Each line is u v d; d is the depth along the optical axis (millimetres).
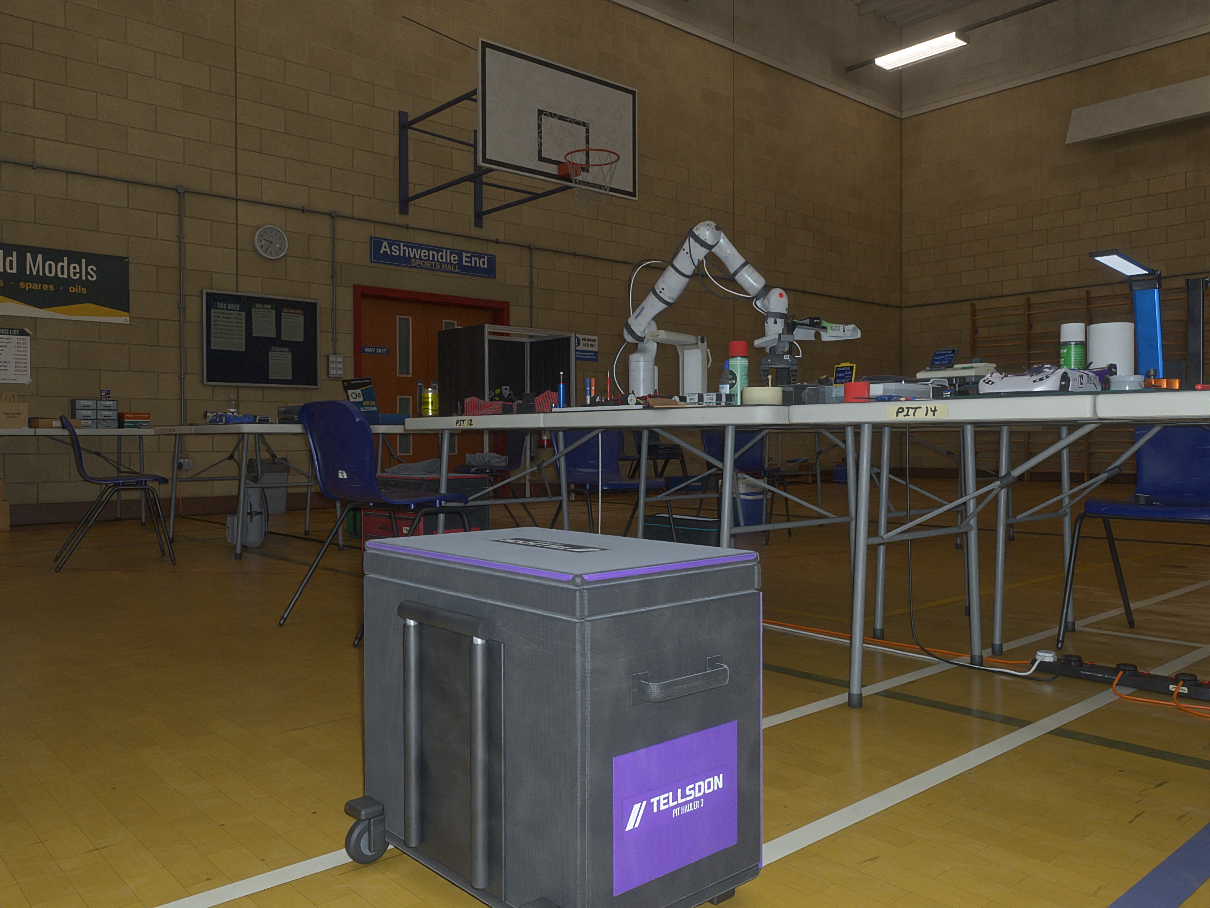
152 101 8031
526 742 1197
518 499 3950
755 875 1342
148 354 8023
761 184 13366
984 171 14688
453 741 1314
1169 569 4716
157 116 8058
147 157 8011
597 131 8678
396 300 9729
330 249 9100
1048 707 2320
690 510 8658
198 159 8284
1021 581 4341
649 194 11919
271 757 1974
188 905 1346
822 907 1336
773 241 13551
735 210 13001
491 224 10331
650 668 1201
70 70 7620
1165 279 12823
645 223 11870
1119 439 13277
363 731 2148
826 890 1386
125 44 7893
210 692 2483
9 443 7359
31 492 7460
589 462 4769
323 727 2178
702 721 1266
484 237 10272
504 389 9591
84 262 7689
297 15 8867
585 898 1132
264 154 8670
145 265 8004
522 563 1220
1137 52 13037
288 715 2274
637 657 1186
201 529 6977
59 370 7583
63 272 7590
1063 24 13783
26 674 2681
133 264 7941
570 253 11041
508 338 10204
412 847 1413
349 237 9229
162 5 8078
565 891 1143
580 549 1367
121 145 7873
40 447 7498
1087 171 13557
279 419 5679
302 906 1344
